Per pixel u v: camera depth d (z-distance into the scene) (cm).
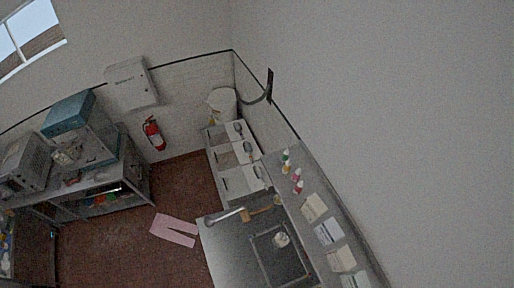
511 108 12.0
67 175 146.6
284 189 83.6
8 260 75.4
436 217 31.8
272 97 119.6
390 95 41.0
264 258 115.4
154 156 248.3
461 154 24.6
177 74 174.2
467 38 17.2
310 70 72.5
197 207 225.4
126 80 143.2
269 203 142.6
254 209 139.8
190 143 255.2
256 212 135.3
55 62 111.1
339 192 75.7
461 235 23.6
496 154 16.2
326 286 55.1
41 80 113.2
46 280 112.6
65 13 89.4
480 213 19.3
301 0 60.4
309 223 72.4
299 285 101.5
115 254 178.9
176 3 124.8
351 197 68.0
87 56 123.7
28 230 123.3
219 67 185.4
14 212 113.2
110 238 191.6
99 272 160.2
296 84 86.7
